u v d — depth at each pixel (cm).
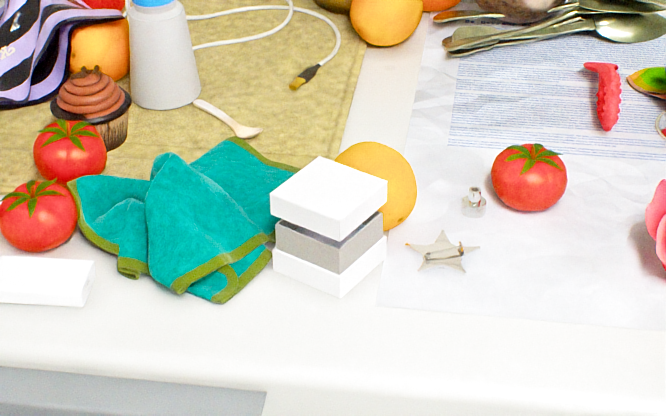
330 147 111.2
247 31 128.4
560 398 87.0
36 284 94.3
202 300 95.2
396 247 100.2
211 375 90.0
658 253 93.6
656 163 109.4
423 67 123.0
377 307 94.4
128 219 98.3
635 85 118.9
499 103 117.6
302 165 108.9
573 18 127.3
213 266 95.3
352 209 92.5
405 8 122.5
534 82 120.6
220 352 90.6
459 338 91.6
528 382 87.9
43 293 93.9
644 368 89.0
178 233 96.1
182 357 90.4
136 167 108.9
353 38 127.1
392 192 98.0
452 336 91.8
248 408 88.5
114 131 109.9
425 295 95.5
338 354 90.3
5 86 119.3
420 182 107.4
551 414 87.3
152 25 112.2
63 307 94.7
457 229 102.1
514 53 125.1
